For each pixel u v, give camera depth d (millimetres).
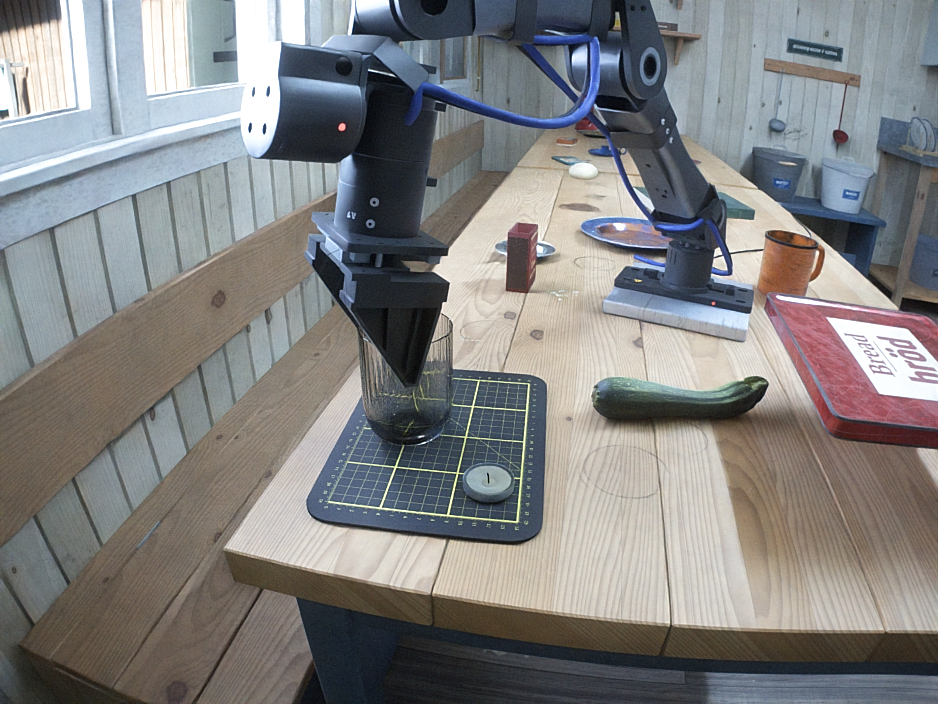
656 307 739
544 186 1514
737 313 728
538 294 820
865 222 2768
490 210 1260
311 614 448
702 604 347
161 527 802
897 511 410
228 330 1041
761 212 1366
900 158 2893
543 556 391
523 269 807
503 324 729
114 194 722
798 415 545
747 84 2954
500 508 429
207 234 975
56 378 639
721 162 2139
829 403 375
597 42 457
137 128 807
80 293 692
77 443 682
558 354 659
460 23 371
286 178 1227
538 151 2121
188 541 782
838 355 447
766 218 1310
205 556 764
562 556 390
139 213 790
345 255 384
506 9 388
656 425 533
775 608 338
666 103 565
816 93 2874
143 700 544
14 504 571
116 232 747
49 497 630
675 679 1039
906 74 2674
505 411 547
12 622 576
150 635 628
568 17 431
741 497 440
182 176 878
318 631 458
